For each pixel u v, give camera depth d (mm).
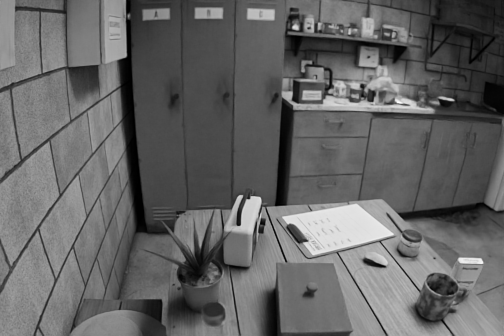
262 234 957
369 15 2247
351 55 2353
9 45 616
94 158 1374
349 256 861
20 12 645
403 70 2474
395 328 614
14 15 612
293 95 2025
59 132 988
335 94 2233
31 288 705
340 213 1069
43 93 853
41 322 718
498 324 564
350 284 754
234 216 824
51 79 905
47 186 885
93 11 982
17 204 691
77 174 1156
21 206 712
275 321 648
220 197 2164
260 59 1873
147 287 1708
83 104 1227
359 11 2249
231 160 2080
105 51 1046
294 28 2103
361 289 737
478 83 2627
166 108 1894
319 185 2132
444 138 2191
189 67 1828
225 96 1896
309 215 1054
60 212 974
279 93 1967
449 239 2174
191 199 2137
